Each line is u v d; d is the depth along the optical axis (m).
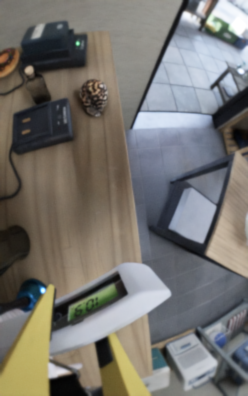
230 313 1.120
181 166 1.260
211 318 1.172
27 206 0.279
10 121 0.287
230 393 0.429
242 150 1.109
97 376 0.250
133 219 0.306
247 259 0.500
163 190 1.216
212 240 0.480
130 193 0.310
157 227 1.023
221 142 1.360
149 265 1.143
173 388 0.755
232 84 1.516
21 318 0.065
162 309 1.120
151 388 0.693
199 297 1.175
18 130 0.259
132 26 0.380
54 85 0.310
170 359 0.903
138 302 0.057
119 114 0.324
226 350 0.886
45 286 0.260
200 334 1.047
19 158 0.284
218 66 1.515
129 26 0.379
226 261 0.482
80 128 0.309
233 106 1.051
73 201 0.293
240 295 1.246
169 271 1.160
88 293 0.074
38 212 0.281
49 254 0.276
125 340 0.276
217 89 1.445
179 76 1.372
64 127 0.272
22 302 0.192
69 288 0.274
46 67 0.296
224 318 1.094
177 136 1.283
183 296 1.155
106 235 0.296
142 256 1.143
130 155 1.205
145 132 1.243
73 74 0.319
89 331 0.052
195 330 1.136
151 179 1.211
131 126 1.179
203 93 1.396
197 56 1.468
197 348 0.866
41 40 0.230
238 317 1.080
